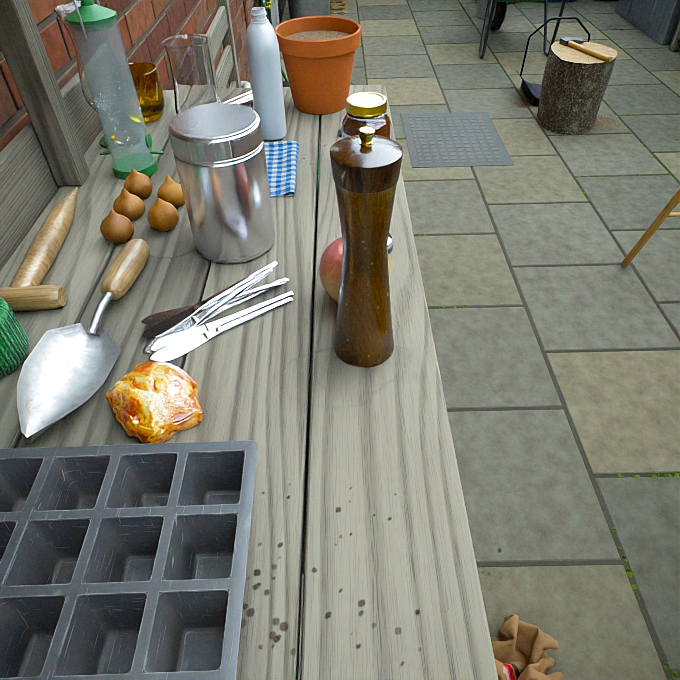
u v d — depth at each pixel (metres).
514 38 4.180
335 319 0.612
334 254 0.583
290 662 0.367
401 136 2.986
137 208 0.759
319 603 0.394
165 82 1.493
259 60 0.853
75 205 0.774
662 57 3.799
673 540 1.327
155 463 0.437
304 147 0.925
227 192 0.621
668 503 1.397
